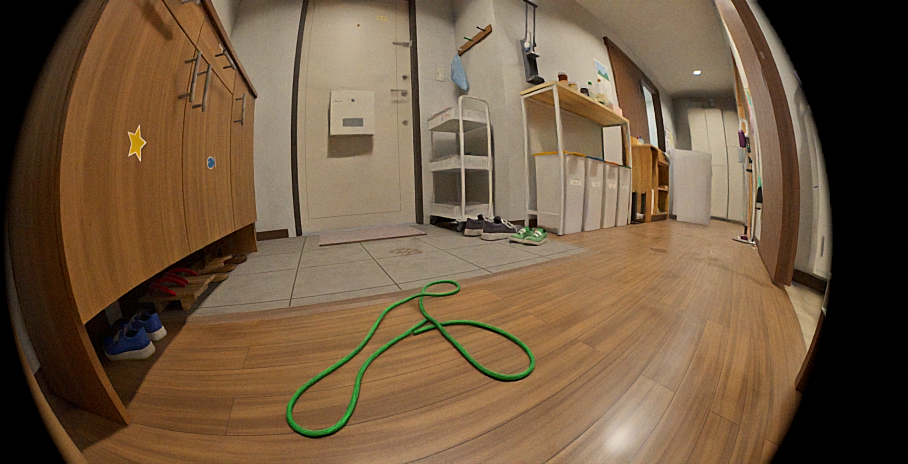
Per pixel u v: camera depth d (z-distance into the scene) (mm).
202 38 363
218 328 447
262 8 1135
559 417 239
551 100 1435
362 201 1793
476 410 277
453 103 1848
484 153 1690
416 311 567
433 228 1716
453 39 1736
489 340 436
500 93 1420
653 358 284
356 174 1742
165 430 157
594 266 784
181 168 413
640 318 413
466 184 1958
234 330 450
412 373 360
